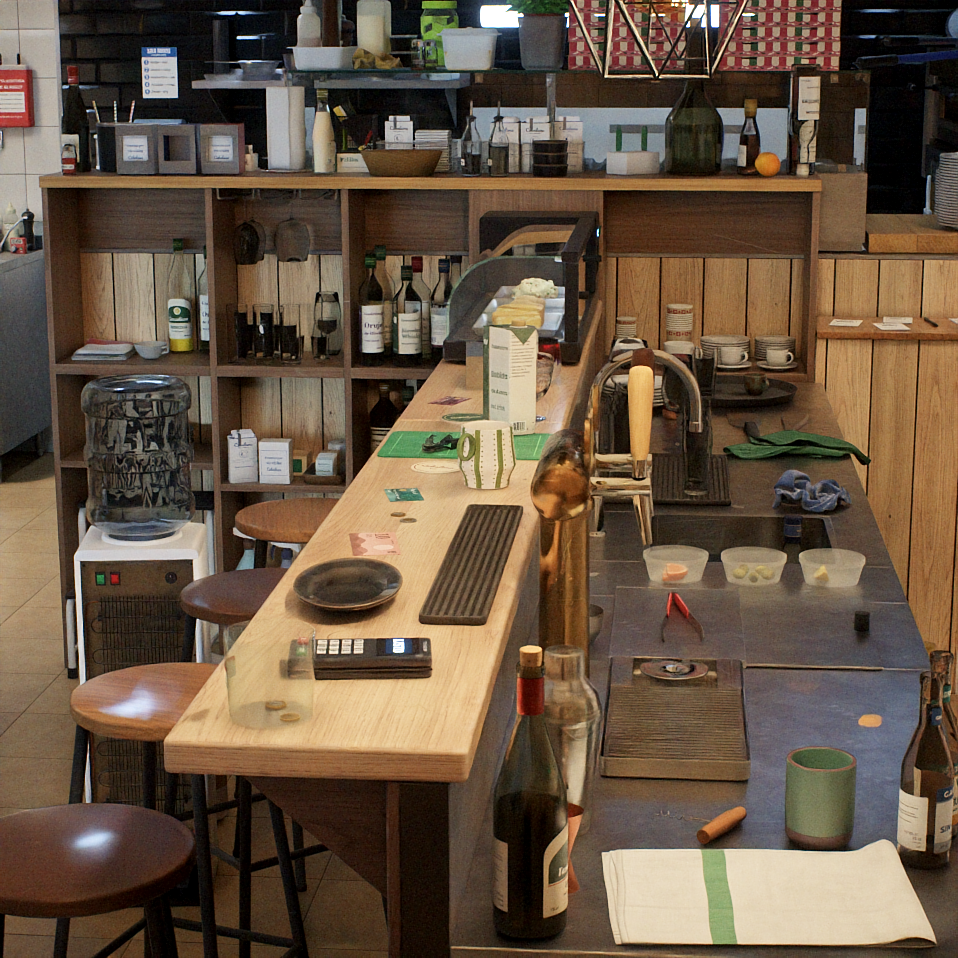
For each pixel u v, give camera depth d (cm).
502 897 211.5
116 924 417.1
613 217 569.3
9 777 499.5
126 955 403.1
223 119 845.3
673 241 569.1
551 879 210.3
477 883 225.6
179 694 330.2
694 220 567.2
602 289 546.3
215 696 221.4
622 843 236.6
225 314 570.4
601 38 566.8
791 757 235.6
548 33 575.6
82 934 412.5
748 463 443.0
